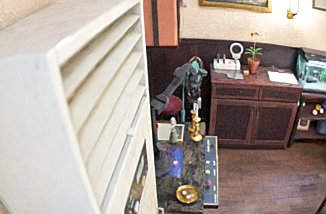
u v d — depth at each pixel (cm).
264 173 236.2
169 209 138.3
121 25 67.3
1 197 54.3
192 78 159.3
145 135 94.7
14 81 32.7
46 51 30.1
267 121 243.5
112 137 59.3
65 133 36.5
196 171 162.1
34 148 39.7
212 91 234.6
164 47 114.7
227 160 256.7
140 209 89.8
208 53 259.6
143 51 87.1
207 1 227.5
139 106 90.6
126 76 70.6
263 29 235.3
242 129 253.1
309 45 232.3
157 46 115.0
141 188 88.7
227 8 230.7
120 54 66.6
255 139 256.6
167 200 143.9
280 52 243.9
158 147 156.1
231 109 242.6
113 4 57.1
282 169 237.4
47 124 36.1
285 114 235.8
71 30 38.1
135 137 79.2
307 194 203.8
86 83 52.1
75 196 45.2
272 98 228.2
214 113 247.0
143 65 90.0
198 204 139.9
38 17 57.2
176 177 158.8
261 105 234.2
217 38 249.9
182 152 184.1
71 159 39.4
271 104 231.8
